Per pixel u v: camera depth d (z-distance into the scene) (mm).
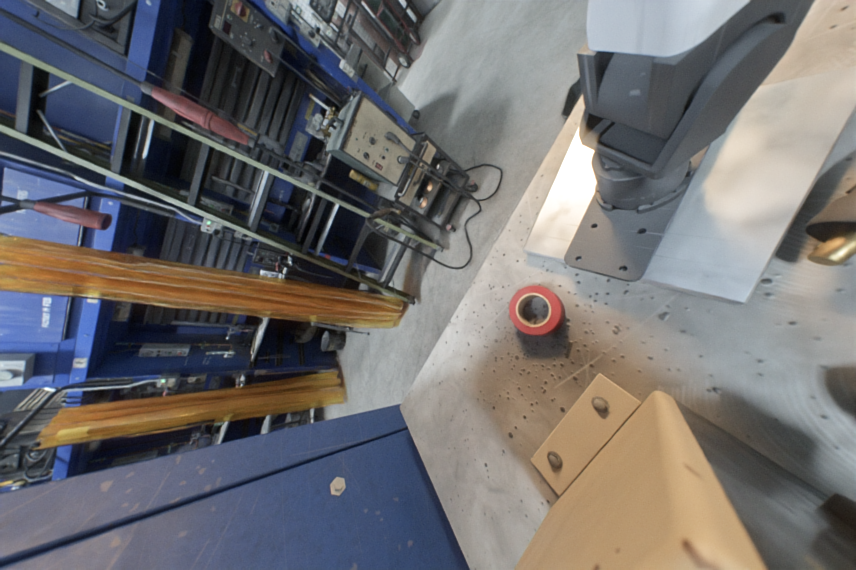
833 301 137
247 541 229
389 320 2098
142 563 192
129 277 1508
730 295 158
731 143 176
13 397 1629
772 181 157
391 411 467
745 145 171
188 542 211
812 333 139
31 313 1218
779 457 137
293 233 2077
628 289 211
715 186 177
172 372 1761
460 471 290
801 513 72
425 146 1216
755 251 155
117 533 198
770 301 153
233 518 237
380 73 2350
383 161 1211
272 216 2063
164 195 1150
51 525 188
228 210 1637
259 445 306
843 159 147
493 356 297
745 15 89
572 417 215
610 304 218
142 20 1020
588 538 75
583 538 79
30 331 1245
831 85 149
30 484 1769
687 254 179
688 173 180
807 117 153
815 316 140
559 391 231
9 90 1392
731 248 163
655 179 150
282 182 1988
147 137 1143
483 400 291
